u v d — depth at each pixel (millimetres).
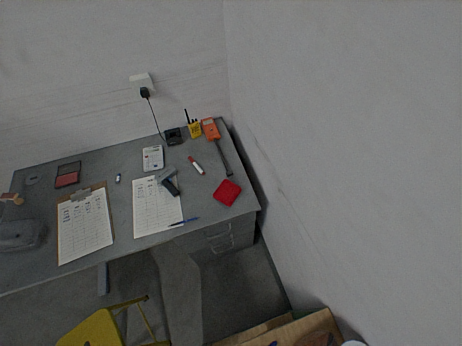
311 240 682
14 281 844
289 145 630
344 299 582
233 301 1425
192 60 972
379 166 334
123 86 966
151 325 1370
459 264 261
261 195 1165
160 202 1002
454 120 223
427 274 308
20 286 833
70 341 965
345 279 544
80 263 871
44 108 933
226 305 1414
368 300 472
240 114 1084
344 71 346
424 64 234
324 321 676
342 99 368
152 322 1379
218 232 1108
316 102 442
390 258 370
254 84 762
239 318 1374
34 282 839
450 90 219
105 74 903
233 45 862
